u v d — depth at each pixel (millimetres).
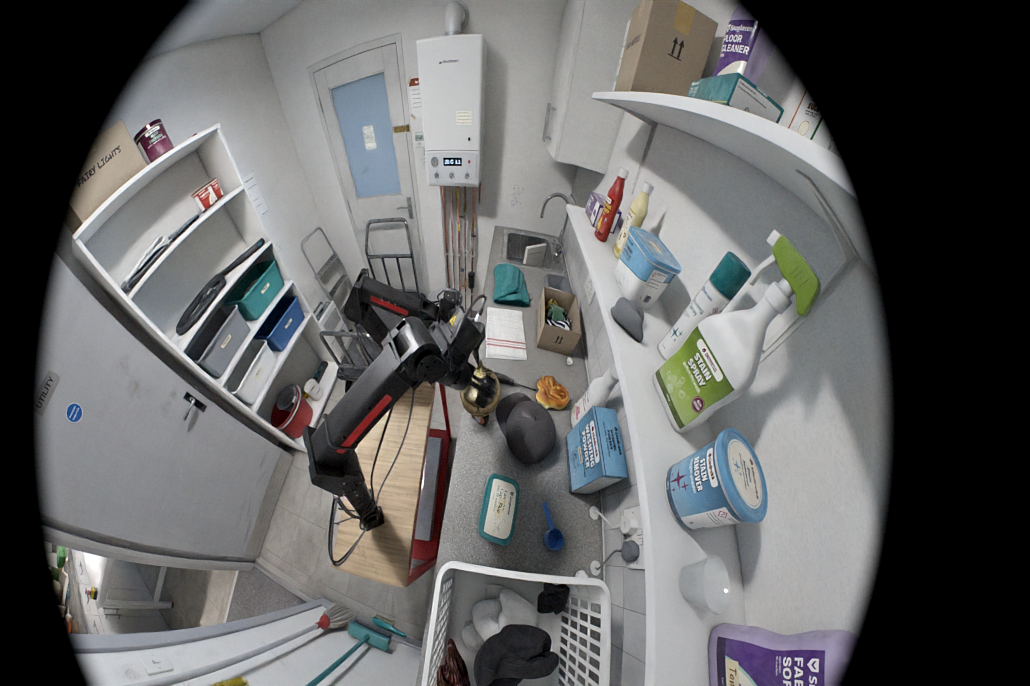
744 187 181
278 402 1544
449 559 620
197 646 366
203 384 926
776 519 154
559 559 610
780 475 158
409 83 897
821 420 100
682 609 192
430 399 849
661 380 321
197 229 691
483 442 782
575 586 460
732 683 110
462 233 1697
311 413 1787
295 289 1354
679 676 157
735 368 184
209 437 921
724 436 178
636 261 396
